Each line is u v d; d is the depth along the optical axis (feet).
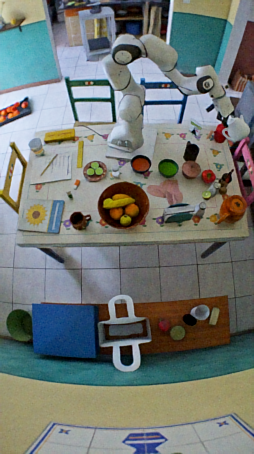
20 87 8.909
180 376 2.743
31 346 4.861
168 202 4.309
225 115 3.616
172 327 4.529
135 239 4.098
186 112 8.417
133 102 3.489
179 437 1.104
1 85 8.516
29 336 5.383
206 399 1.801
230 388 1.974
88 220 4.101
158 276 6.348
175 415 1.530
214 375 2.563
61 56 9.979
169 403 1.828
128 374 3.012
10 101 8.741
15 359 3.327
